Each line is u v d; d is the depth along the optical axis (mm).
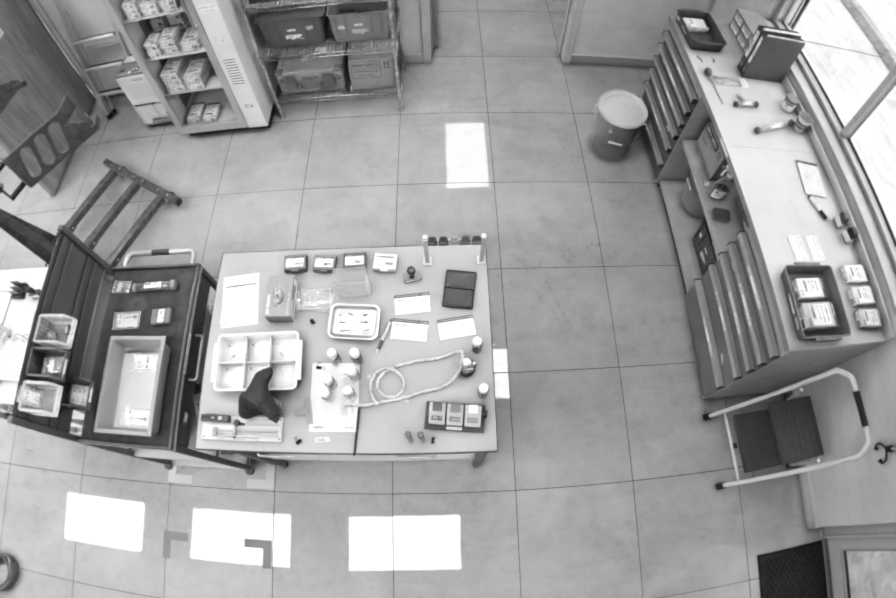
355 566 2228
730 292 2171
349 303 1804
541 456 2460
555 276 2878
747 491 2356
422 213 3048
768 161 2114
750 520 2291
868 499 1826
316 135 3315
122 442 1597
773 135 2187
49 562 2123
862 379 1944
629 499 2362
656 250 2956
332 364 1708
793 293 1764
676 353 2684
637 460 2444
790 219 1980
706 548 2243
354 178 3159
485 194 3109
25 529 2185
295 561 2227
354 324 1768
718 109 2243
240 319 1773
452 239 1711
